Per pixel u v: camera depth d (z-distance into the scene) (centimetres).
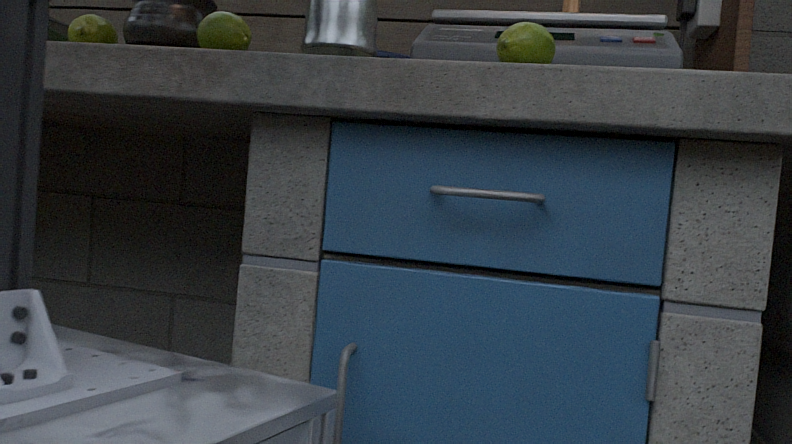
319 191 81.0
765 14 126.4
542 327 75.0
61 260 157.5
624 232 73.2
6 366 55.0
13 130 54.5
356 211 79.3
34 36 55.4
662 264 72.6
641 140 72.8
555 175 74.6
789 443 85.5
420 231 77.8
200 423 52.3
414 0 133.3
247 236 83.0
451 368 77.1
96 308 155.8
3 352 54.6
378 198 78.7
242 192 148.2
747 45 96.0
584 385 74.2
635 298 72.9
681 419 73.1
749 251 71.5
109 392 55.0
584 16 91.3
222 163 149.0
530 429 75.4
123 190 154.0
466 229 76.7
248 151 147.7
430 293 77.4
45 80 82.6
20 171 56.2
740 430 72.0
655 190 72.5
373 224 78.9
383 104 74.1
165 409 54.8
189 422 52.3
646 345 72.8
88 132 155.5
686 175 72.6
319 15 80.6
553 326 74.7
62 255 157.4
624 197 73.2
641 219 72.9
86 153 155.7
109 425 50.4
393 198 78.4
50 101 94.7
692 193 72.5
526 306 75.3
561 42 83.7
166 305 152.3
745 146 71.4
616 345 73.4
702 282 72.5
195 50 78.6
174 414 53.8
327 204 80.0
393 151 78.3
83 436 47.9
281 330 82.3
